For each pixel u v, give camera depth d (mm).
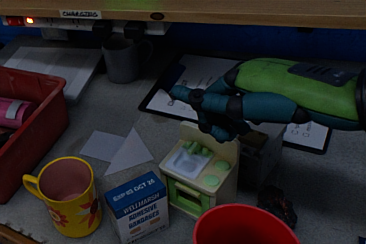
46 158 730
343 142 576
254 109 311
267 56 784
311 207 512
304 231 490
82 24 678
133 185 505
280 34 752
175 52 888
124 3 609
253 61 335
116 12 601
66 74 912
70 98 831
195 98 347
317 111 283
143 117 744
